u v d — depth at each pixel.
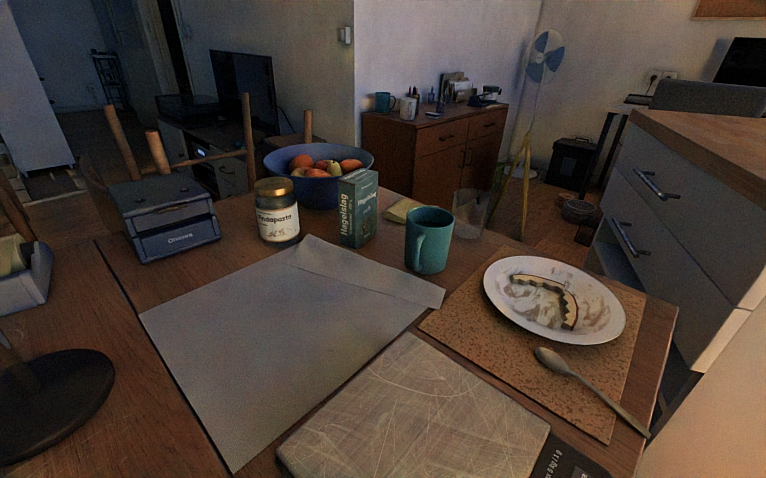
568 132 3.078
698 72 2.383
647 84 2.592
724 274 0.597
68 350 0.409
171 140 2.527
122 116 4.724
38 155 2.762
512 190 2.873
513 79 3.009
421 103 2.143
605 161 2.879
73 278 0.545
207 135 2.137
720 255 0.615
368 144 1.889
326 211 0.779
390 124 1.728
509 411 0.340
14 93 2.547
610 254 1.232
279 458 0.299
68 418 0.339
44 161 2.800
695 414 0.681
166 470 0.313
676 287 0.723
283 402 0.373
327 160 0.845
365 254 0.632
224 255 0.614
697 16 2.289
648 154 0.960
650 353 0.452
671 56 2.449
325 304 0.510
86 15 4.588
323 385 0.393
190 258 0.603
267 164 0.760
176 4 2.856
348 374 0.407
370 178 0.615
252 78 1.942
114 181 2.754
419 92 2.146
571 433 0.356
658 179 0.880
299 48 1.954
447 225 0.592
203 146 2.291
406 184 1.793
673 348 0.858
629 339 0.468
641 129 1.035
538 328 0.457
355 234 0.628
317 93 1.981
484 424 0.327
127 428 0.345
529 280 0.553
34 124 2.682
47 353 0.420
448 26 2.117
